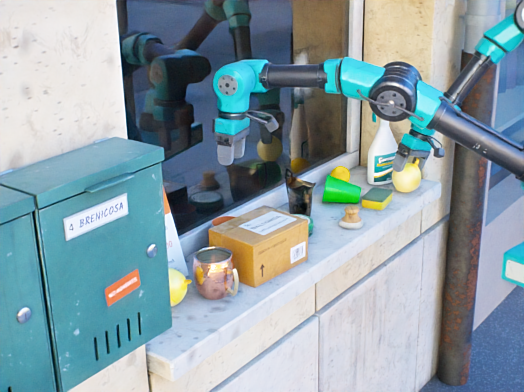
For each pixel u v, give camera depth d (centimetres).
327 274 201.9
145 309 138.6
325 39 292.1
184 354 161.4
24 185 117.0
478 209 262.6
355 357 236.6
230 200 347.3
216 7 318.9
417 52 240.9
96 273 127.2
